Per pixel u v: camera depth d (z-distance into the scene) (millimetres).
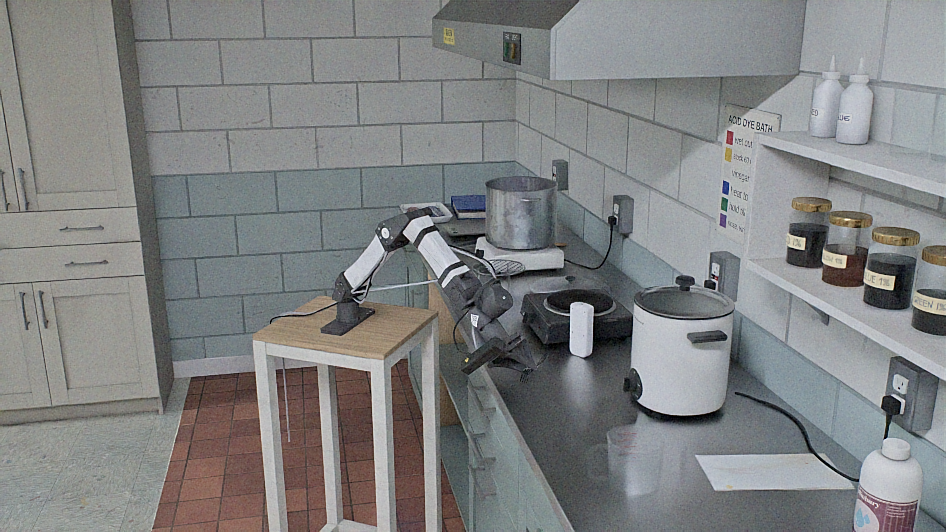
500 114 4208
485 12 2383
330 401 2673
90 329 3676
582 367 2133
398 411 3886
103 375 3745
